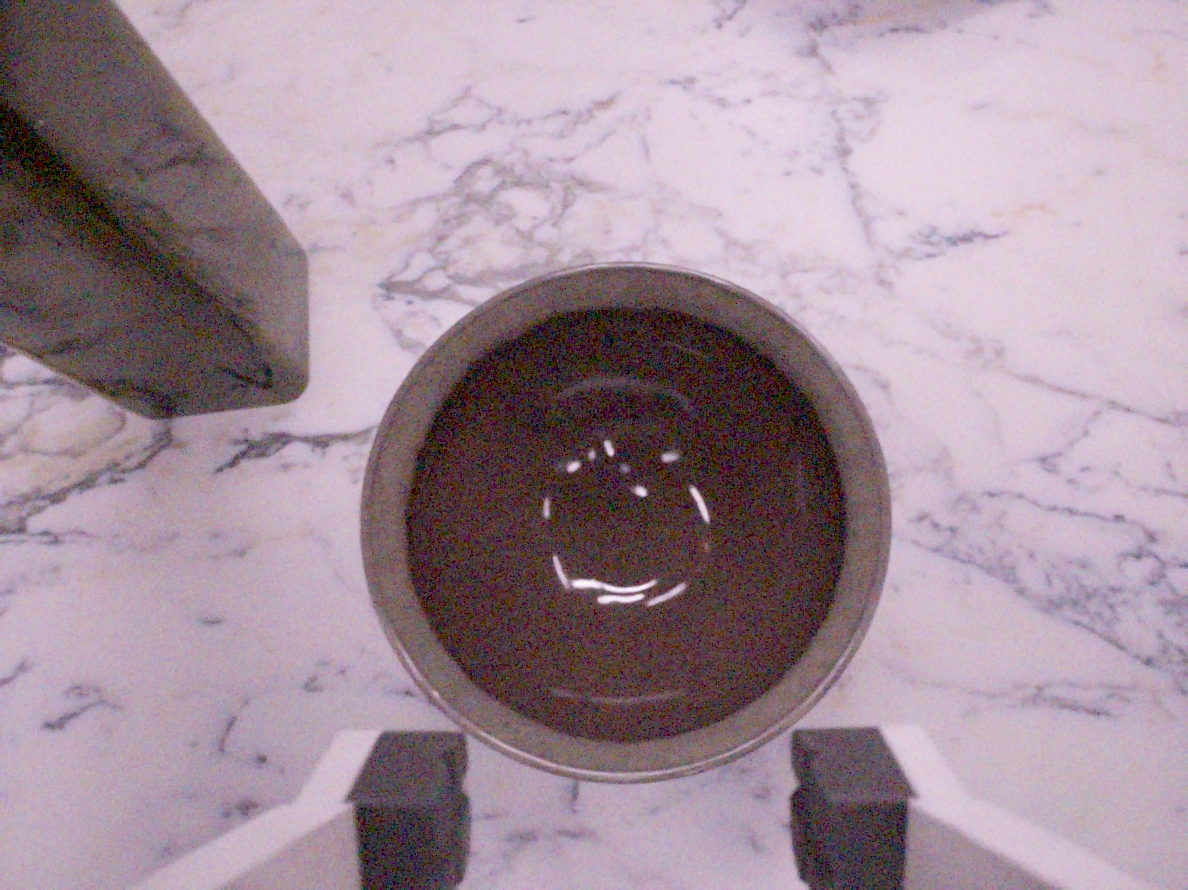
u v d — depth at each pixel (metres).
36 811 0.249
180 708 0.255
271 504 0.272
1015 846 0.077
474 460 0.233
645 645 0.234
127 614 0.264
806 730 0.099
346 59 0.318
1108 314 0.276
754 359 0.219
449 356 0.208
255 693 0.256
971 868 0.079
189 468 0.277
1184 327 0.273
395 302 0.290
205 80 0.319
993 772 0.240
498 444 0.238
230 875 0.075
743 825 0.239
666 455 0.250
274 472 0.275
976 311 0.278
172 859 0.244
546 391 0.239
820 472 0.217
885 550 0.187
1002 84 0.302
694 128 0.303
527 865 0.239
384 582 0.192
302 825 0.082
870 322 0.279
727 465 0.242
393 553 0.197
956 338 0.276
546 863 0.239
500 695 0.202
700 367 0.233
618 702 0.216
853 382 0.274
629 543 0.251
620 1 0.320
